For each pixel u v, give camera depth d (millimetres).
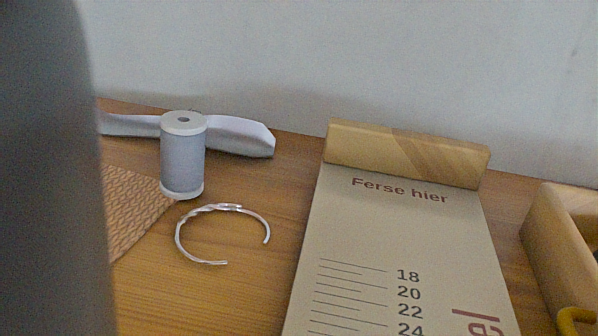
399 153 352
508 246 325
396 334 232
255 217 316
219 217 313
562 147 423
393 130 353
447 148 344
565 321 222
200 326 237
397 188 349
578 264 253
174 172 308
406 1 385
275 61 427
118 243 276
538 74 396
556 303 267
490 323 246
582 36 376
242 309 249
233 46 427
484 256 293
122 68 455
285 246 297
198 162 312
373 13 394
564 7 368
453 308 252
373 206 325
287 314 235
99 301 54
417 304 251
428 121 432
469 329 240
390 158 355
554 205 294
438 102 422
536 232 310
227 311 247
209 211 314
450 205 338
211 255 281
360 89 427
